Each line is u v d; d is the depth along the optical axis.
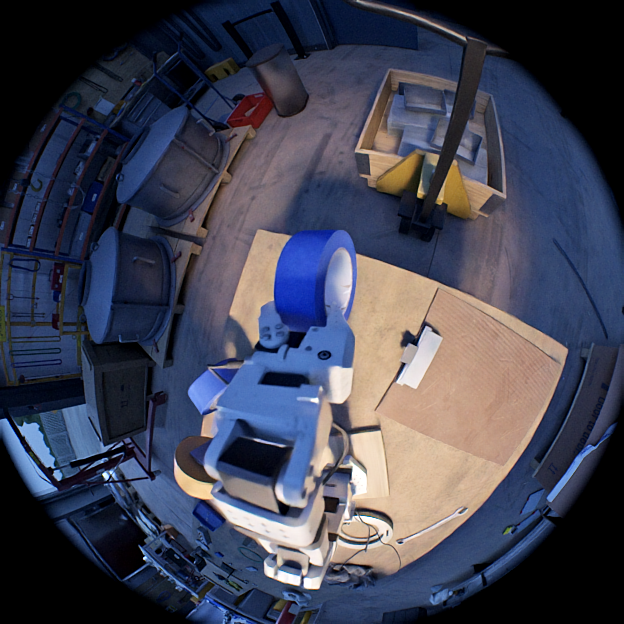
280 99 1.082
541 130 0.526
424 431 0.283
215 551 0.470
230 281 1.364
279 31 0.935
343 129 1.129
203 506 0.433
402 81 0.773
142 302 1.199
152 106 1.313
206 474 0.229
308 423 0.086
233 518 0.073
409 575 0.765
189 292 1.502
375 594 0.812
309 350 0.128
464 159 0.633
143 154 0.875
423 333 0.286
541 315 0.717
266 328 0.144
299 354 0.126
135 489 2.233
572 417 0.455
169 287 1.412
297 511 0.072
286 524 0.060
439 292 0.286
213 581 0.710
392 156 0.740
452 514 0.238
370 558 0.284
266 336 0.136
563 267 0.635
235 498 0.073
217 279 1.405
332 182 1.150
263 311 0.194
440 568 0.676
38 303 1.361
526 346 0.227
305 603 0.293
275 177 1.283
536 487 0.541
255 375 0.119
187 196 1.283
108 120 1.156
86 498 1.650
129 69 0.792
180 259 1.405
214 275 1.416
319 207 1.174
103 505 2.200
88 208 1.484
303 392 0.094
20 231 0.786
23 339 1.124
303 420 0.087
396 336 0.311
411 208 0.794
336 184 1.142
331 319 0.170
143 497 2.136
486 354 0.256
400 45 0.864
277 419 0.090
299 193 1.219
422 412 0.287
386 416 0.306
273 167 1.294
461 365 0.270
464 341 0.270
